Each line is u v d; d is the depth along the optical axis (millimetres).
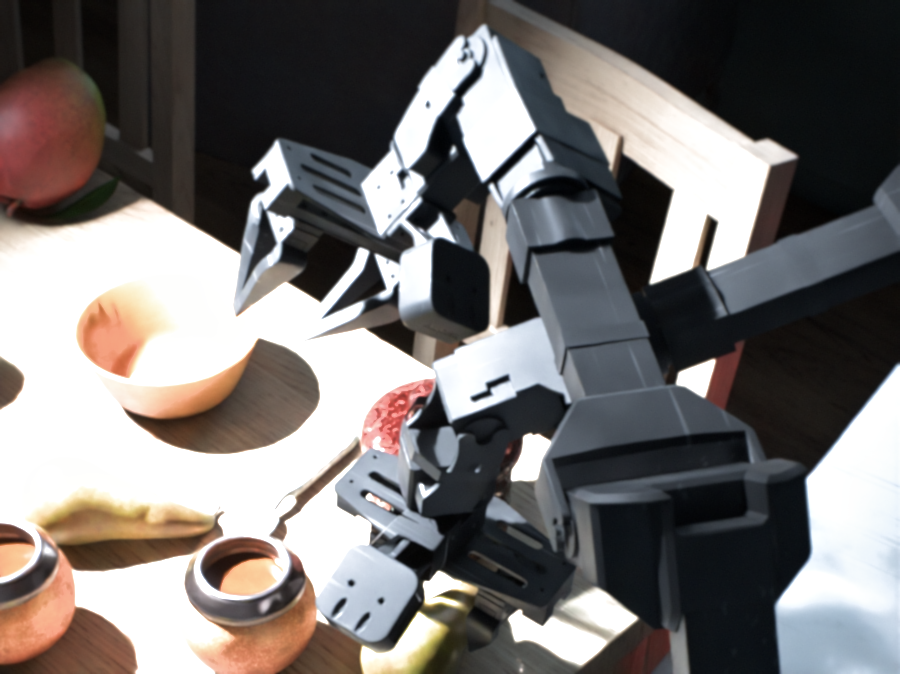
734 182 1287
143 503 1079
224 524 1121
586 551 671
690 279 839
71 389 1225
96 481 1071
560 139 825
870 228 824
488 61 845
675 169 1355
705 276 837
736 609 652
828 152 2649
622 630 1054
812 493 1224
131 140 1873
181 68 1760
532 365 828
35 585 973
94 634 1045
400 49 2038
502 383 832
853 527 1198
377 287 2612
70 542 1082
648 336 760
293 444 1183
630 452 715
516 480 1158
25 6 3306
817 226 2757
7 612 970
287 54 2134
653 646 1622
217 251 1361
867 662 1102
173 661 1029
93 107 1366
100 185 1409
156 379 1225
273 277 921
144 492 1084
